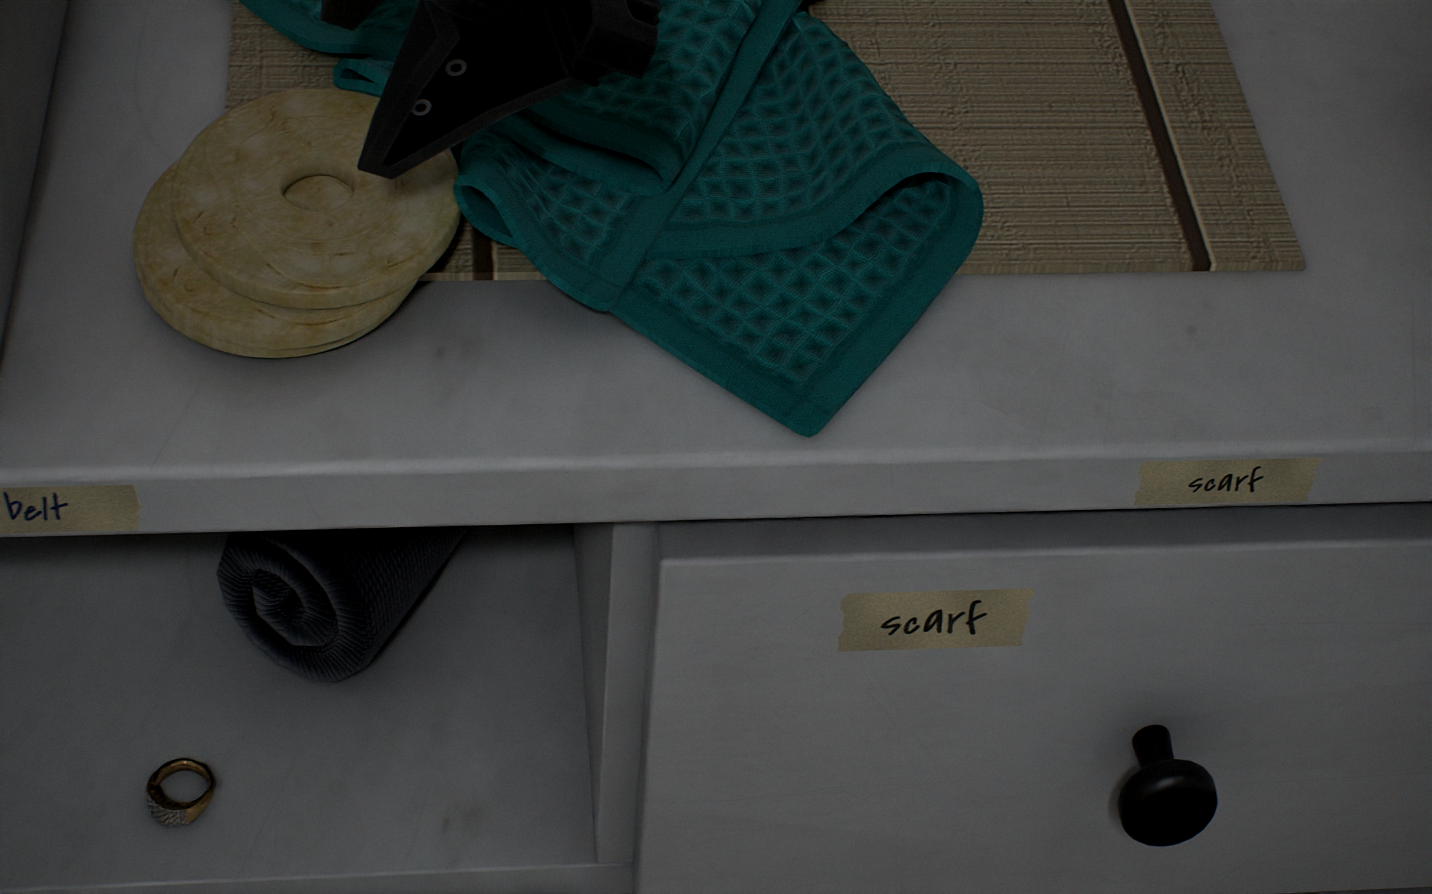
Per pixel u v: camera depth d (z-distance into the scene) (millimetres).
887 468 649
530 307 674
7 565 846
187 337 656
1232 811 767
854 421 654
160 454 627
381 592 792
